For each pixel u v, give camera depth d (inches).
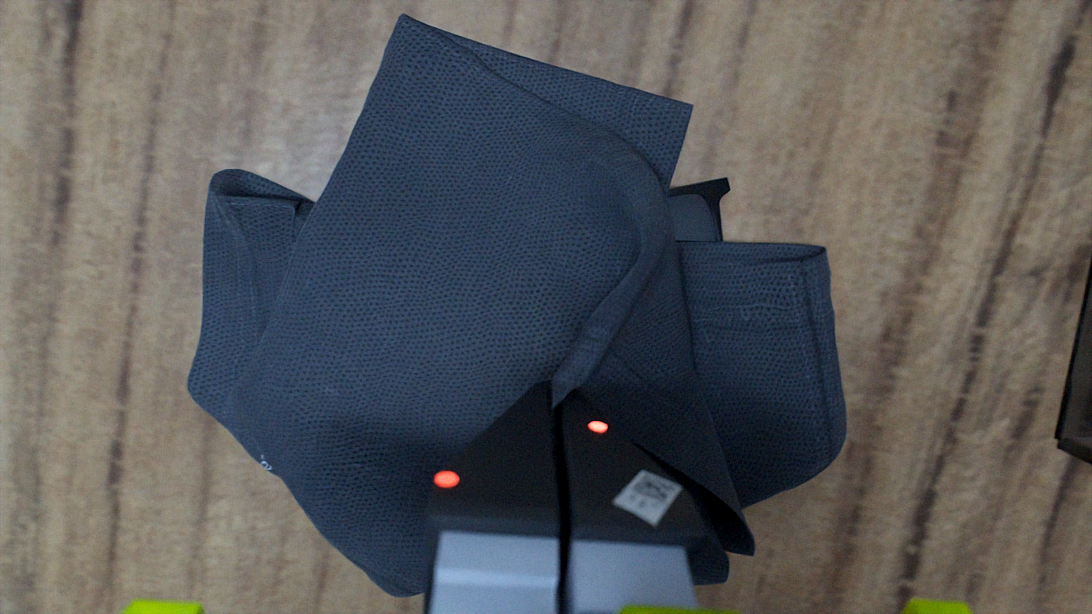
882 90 8.54
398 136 8.36
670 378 7.88
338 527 8.30
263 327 8.99
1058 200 8.74
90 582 9.63
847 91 8.54
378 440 8.20
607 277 8.04
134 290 8.98
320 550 9.54
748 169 8.70
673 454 7.30
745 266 8.67
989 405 9.17
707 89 8.55
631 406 7.31
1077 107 8.56
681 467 7.26
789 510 9.42
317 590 9.64
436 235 8.21
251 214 8.28
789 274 8.48
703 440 7.81
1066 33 8.43
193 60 8.52
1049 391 9.14
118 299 9.00
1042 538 9.47
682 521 4.81
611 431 6.03
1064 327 9.00
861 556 9.52
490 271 8.06
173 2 8.41
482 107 8.42
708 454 7.74
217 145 8.68
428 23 8.44
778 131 8.62
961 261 8.87
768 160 8.68
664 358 7.90
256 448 8.77
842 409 8.64
